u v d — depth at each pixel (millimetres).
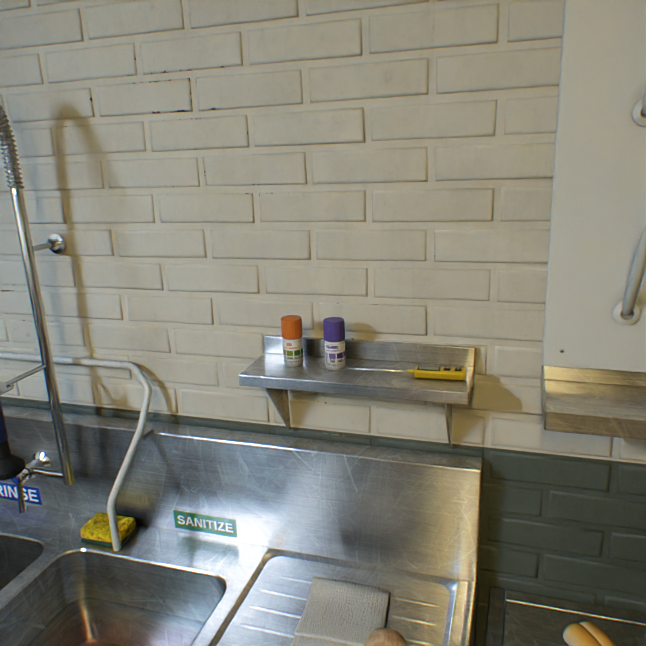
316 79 1025
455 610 1078
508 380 1074
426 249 1053
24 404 1451
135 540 1312
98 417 1362
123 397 1347
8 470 1149
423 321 1086
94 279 1280
